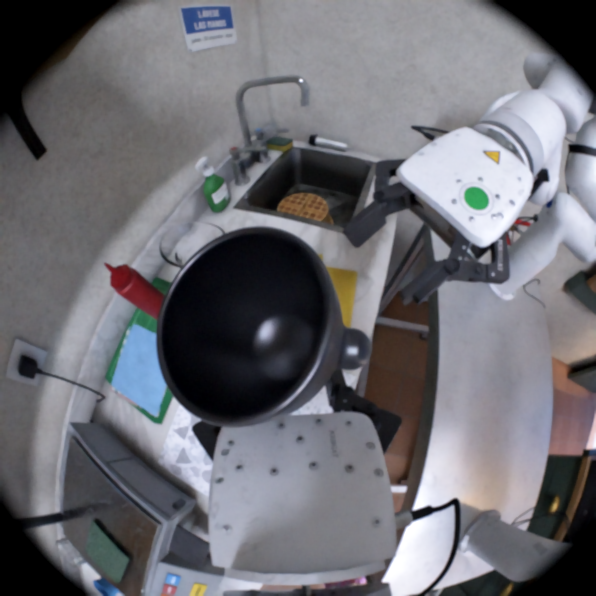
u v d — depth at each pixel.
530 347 0.364
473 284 0.440
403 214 0.900
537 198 0.146
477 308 0.414
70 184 0.196
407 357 1.267
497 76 0.211
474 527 0.203
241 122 0.480
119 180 0.296
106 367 0.381
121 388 0.366
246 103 0.515
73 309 0.285
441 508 0.073
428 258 0.514
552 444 0.819
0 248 0.098
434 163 0.131
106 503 0.164
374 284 0.460
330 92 0.519
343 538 0.057
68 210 0.214
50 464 0.185
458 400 0.339
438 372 0.365
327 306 0.077
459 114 0.404
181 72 0.257
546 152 0.080
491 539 0.144
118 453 0.267
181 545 0.185
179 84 0.279
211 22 0.189
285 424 0.122
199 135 0.434
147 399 0.360
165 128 0.330
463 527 0.216
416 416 1.115
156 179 0.387
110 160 0.253
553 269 0.629
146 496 0.208
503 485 0.240
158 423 0.344
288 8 0.231
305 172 0.800
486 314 0.407
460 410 0.330
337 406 0.145
